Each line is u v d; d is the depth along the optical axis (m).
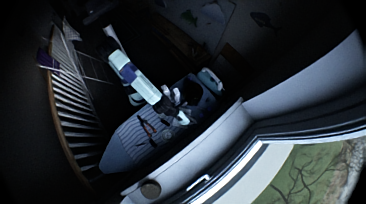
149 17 1.721
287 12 0.429
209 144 0.620
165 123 0.816
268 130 0.457
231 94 1.804
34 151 0.636
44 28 1.263
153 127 0.824
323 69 0.157
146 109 0.872
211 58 1.677
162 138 0.805
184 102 0.547
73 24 2.320
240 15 0.813
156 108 0.561
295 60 0.360
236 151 0.555
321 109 0.197
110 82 1.841
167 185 0.553
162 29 1.640
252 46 0.964
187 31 1.609
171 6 1.404
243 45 1.052
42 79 1.366
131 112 1.736
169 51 1.987
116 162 0.761
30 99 0.884
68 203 0.662
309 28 0.349
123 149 0.791
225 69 1.498
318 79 0.191
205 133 0.634
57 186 0.700
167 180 0.561
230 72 1.456
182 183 0.560
